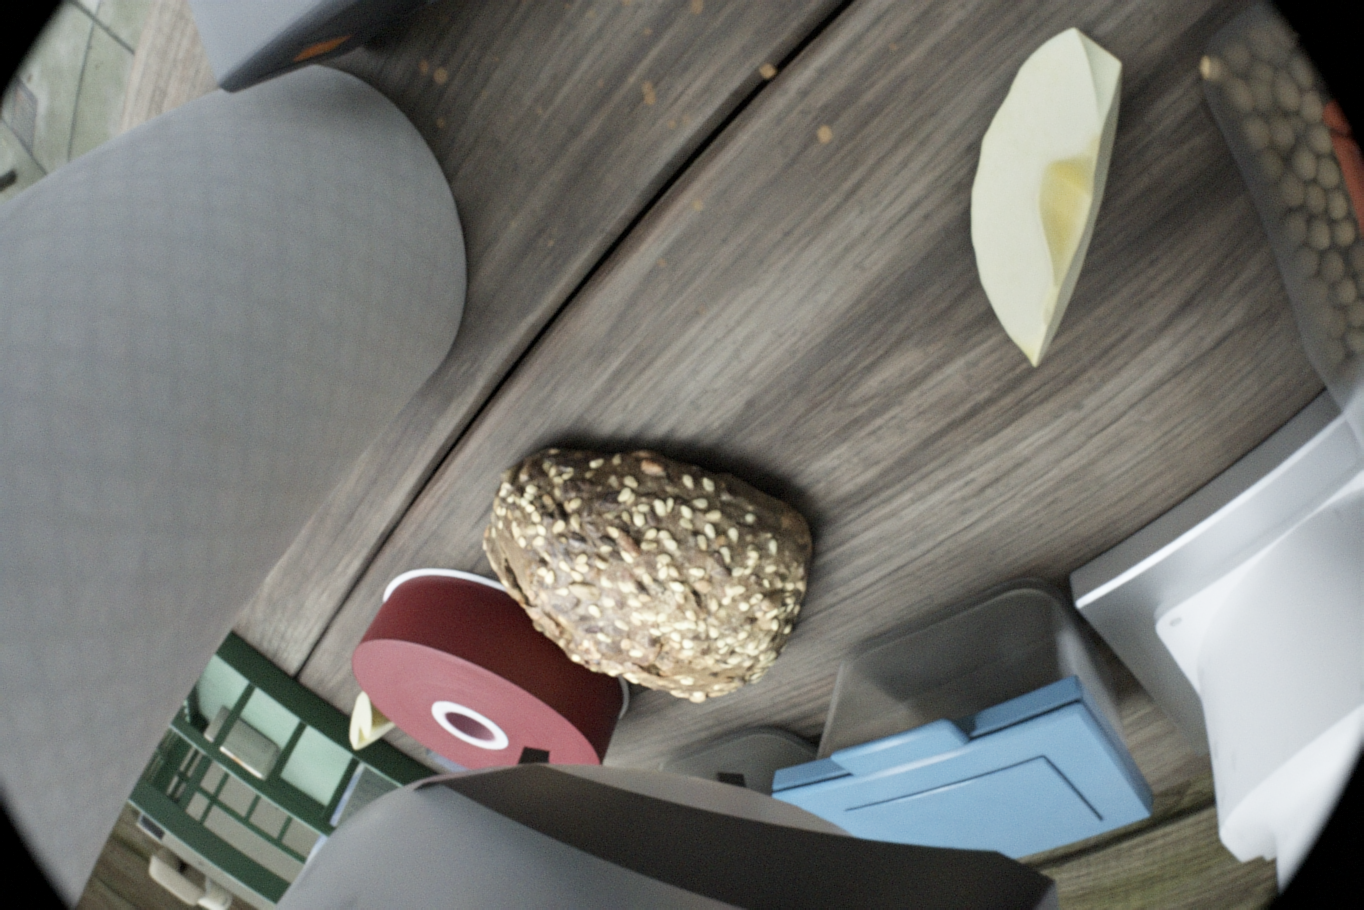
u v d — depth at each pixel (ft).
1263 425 0.484
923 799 0.607
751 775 1.111
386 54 0.494
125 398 0.279
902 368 0.576
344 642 1.204
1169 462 0.547
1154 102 0.365
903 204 0.488
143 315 0.294
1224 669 0.512
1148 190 0.410
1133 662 0.655
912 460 0.632
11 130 3.902
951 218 0.483
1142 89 0.362
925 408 0.594
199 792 1.970
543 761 0.306
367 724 1.231
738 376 0.625
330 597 1.101
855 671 0.853
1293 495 0.461
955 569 0.703
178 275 0.319
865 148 0.468
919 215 0.489
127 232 0.294
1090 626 0.708
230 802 2.492
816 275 0.545
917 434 0.613
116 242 0.286
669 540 0.640
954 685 0.839
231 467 0.358
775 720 0.972
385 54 0.495
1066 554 0.651
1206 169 0.377
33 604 0.209
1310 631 0.390
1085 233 0.403
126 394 0.280
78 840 0.218
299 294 0.407
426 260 0.544
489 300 0.637
